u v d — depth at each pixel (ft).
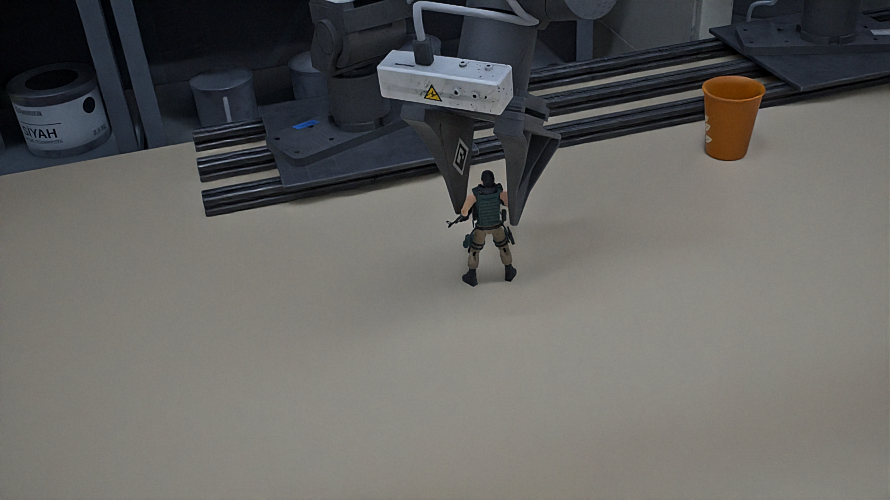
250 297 2.581
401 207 2.940
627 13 6.746
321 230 2.852
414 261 2.683
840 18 3.476
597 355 2.293
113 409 2.230
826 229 2.699
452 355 2.325
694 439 2.042
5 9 6.514
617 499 1.915
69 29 6.697
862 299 2.418
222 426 2.160
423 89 2.059
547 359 2.292
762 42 3.583
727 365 2.236
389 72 2.068
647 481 1.950
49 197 3.126
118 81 5.651
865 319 2.350
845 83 3.436
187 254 2.783
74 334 2.486
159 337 2.454
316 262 2.707
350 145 3.102
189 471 2.048
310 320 2.478
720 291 2.481
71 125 6.003
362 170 2.977
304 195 3.013
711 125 3.021
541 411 2.141
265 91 6.809
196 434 2.143
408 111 2.240
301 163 3.011
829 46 3.526
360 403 2.199
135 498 1.992
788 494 1.900
